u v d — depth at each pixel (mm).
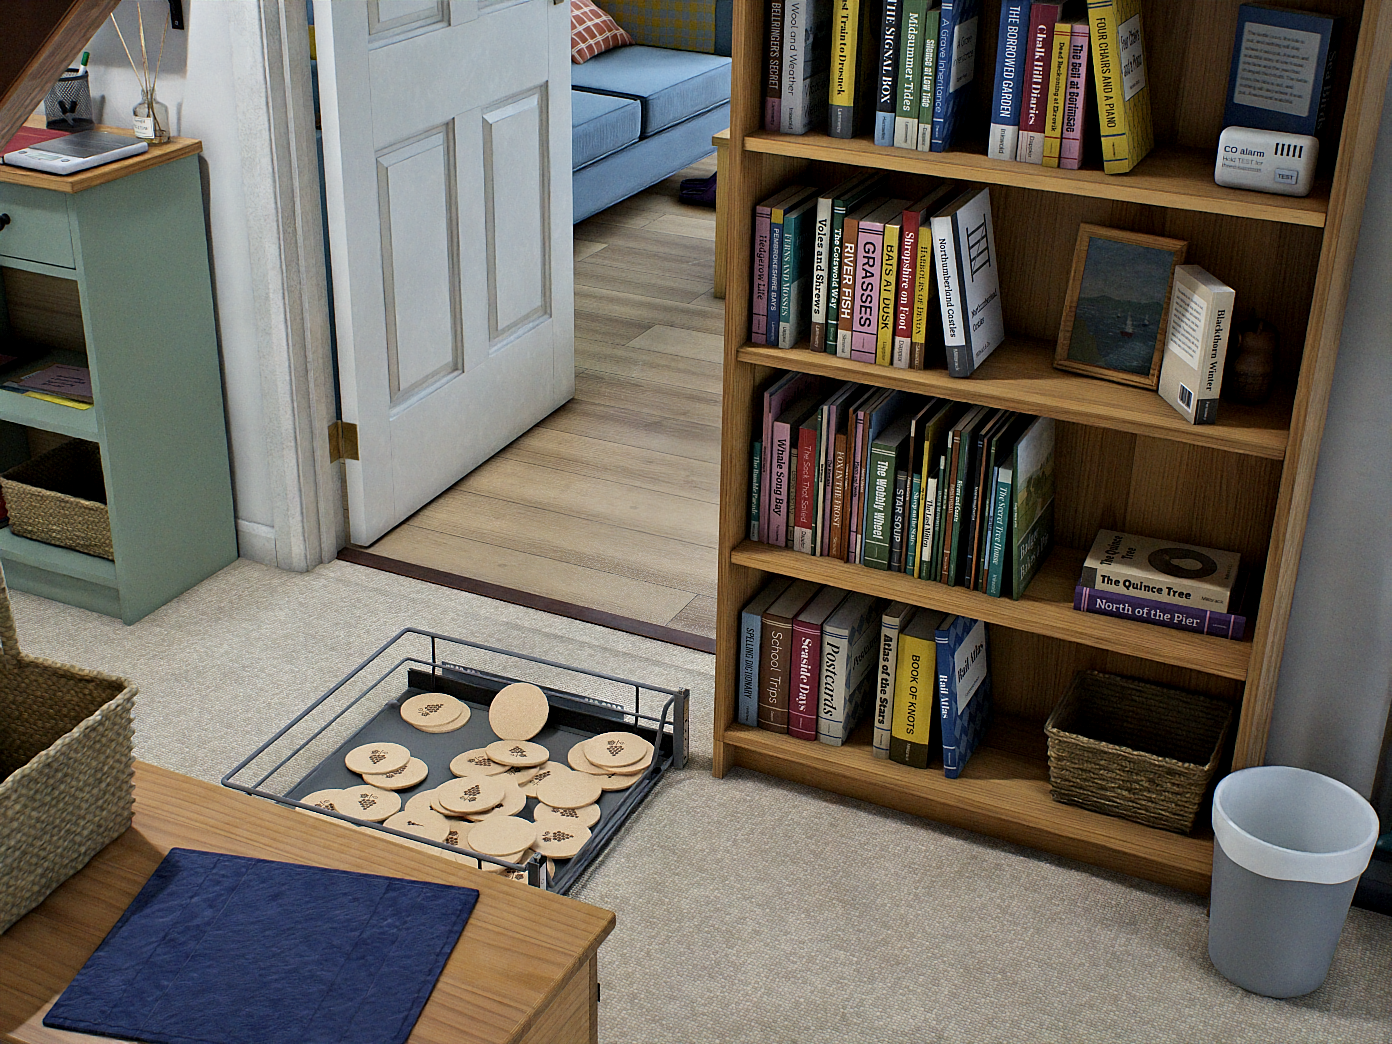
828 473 2622
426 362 3633
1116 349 2449
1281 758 2739
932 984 2422
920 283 2434
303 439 3365
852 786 2805
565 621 3310
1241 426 2323
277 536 3449
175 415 3256
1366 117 2140
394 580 3443
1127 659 2750
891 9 2313
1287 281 2432
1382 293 2417
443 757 2874
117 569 3218
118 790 1850
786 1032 2332
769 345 2562
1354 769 2695
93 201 2965
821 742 2795
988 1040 2326
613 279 5130
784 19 2387
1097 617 2523
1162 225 2476
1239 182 2213
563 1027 1745
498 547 3579
